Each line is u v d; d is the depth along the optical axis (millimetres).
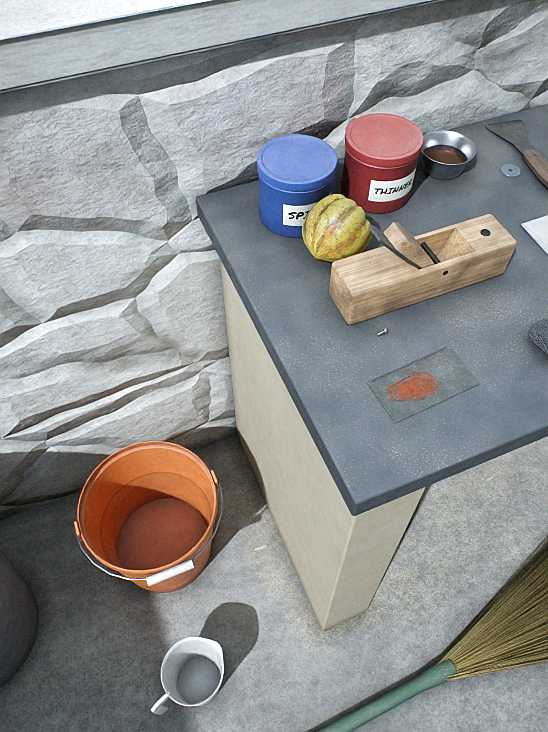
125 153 880
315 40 862
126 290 1076
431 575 1419
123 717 1251
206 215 949
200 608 1375
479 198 973
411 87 991
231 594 1393
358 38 886
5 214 871
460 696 1275
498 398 755
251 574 1419
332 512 914
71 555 1444
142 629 1349
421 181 997
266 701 1269
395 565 1432
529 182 997
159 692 1278
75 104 798
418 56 951
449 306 842
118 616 1365
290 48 857
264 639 1338
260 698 1272
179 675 1295
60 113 799
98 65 753
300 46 860
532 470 1575
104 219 944
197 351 1290
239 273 877
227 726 1243
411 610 1374
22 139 806
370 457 708
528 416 741
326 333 814
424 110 1039
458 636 1343
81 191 891
